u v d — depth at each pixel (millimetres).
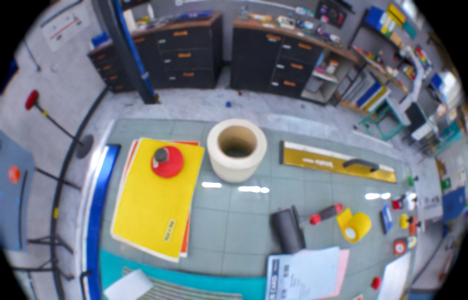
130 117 421
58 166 1046
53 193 938
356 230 250
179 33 957
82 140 1354
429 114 899
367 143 427
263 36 1017
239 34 1030
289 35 937
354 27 842
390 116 1939
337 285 240
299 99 1736
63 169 1140
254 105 1637
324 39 982
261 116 433
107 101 1674
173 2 948
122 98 1681
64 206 1016
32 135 537
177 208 314
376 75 1317
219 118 423
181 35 1009
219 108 439
